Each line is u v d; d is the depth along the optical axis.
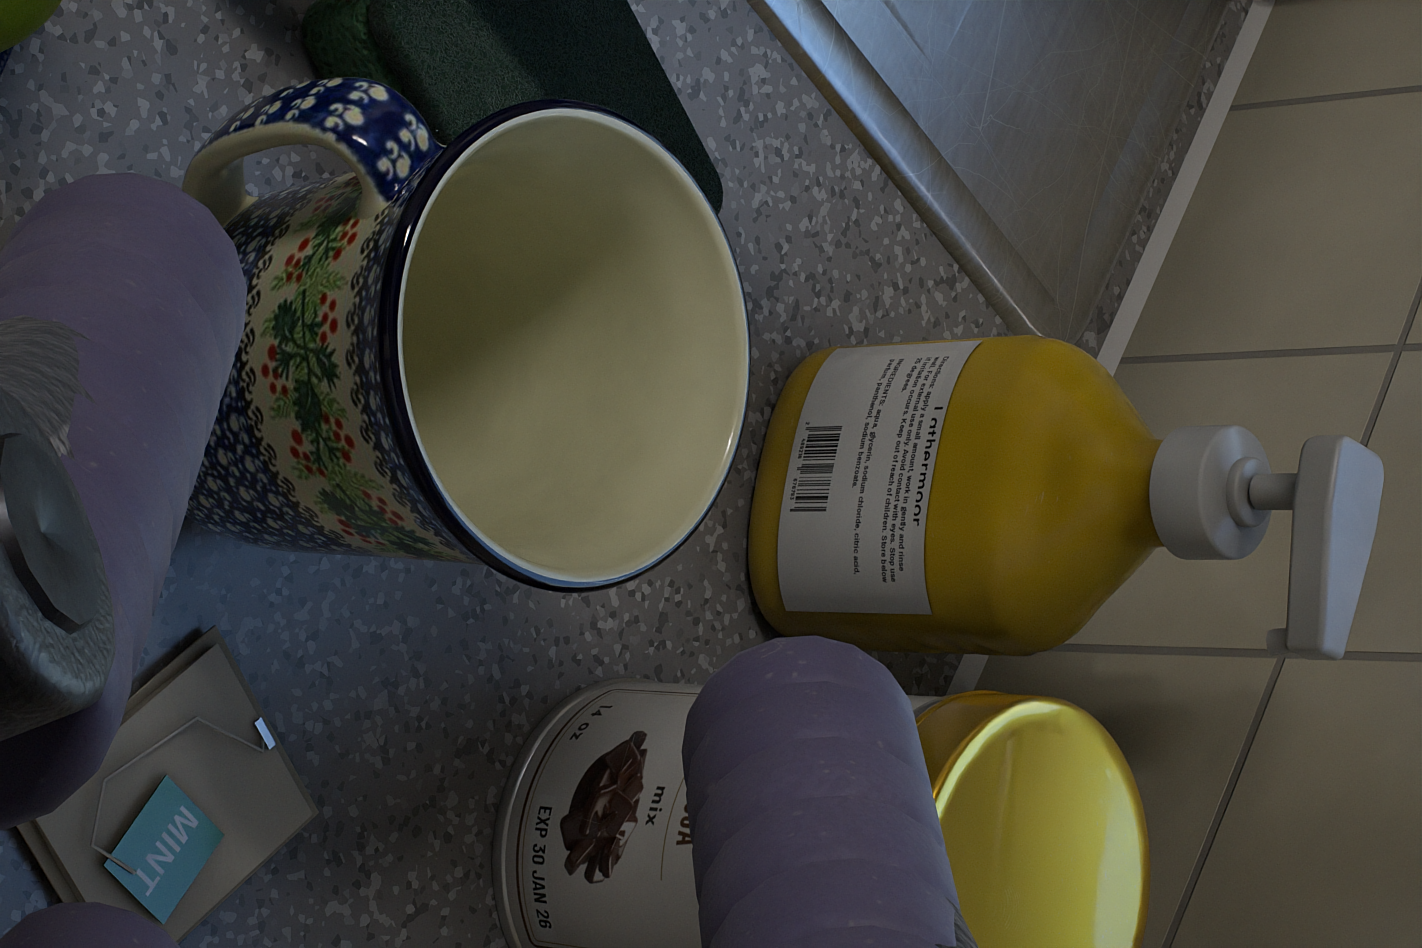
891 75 0.769
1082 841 0.619
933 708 0.608
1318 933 0.663
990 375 0.688
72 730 0.115
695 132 0.673
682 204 0.555
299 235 0.539
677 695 0.666
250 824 0.609
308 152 0.631
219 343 0.147
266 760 0.612
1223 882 0.690
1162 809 0.717
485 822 0.665
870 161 0.766
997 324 0.804
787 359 0.741
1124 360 0.835
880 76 0.766
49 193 0.153
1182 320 0.831
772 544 0.719
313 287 0.526
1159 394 0.817
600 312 0.578
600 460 0.571
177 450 0.133
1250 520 0.650
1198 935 0.684
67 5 0.585
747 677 0.164
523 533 0.558
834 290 0.755
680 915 0.624
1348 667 0.710
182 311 0.142
